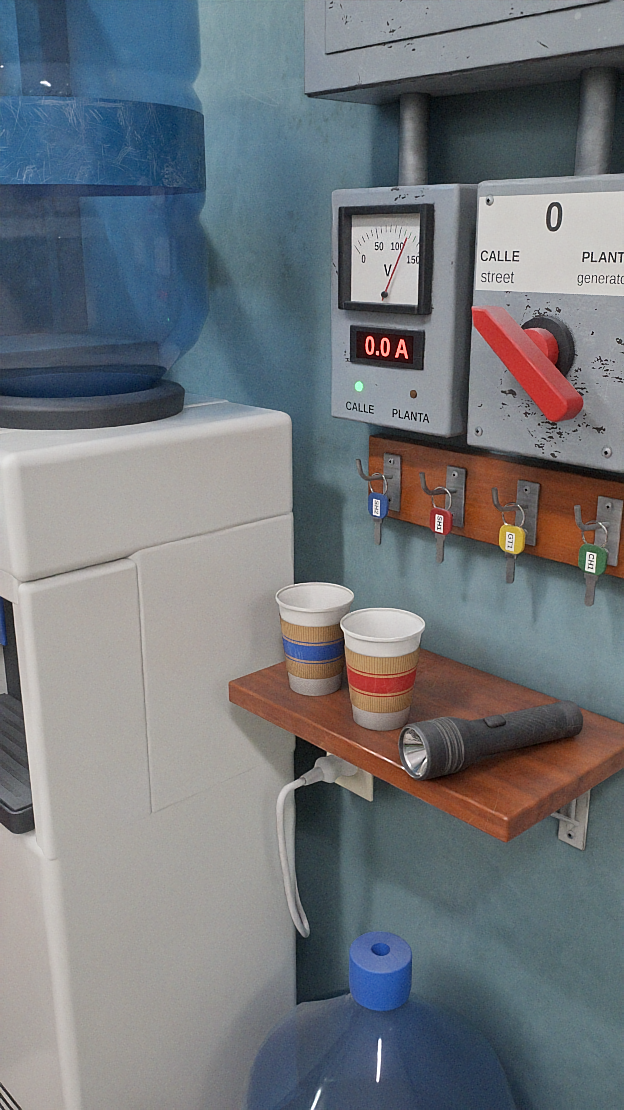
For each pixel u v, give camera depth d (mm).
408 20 777
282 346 1104
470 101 861
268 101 1040
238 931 1109
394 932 1175
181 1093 1105
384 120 934
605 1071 981
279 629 1048
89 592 879
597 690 893
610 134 744
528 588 926
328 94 863
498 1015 1075
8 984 1054
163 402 951
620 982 944
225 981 1113
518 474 882
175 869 1023
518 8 706
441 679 965
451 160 889
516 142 837
